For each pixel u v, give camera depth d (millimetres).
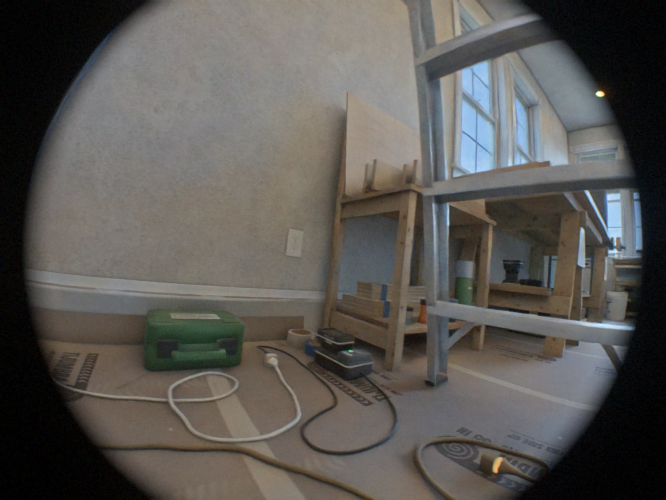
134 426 400
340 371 761
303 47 1153
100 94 725
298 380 711
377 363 919
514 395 708
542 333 513
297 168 1145
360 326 1010
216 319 775
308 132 1175
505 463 368
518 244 2593
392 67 1498
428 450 449
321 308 1204
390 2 1503
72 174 696
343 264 1293
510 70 2580
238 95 992
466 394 709
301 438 458
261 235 1055
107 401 449
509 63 2584
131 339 774
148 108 815
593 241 2285
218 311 883
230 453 389
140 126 804
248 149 1021
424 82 597
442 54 547
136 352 721
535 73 3095
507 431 515
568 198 1179
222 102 958
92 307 723
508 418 573
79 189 710
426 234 678
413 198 903
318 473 362
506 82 2507
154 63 814
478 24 2212
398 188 921
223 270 971
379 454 432
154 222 840
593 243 2375
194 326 686
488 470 377
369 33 1393
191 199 906
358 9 1348
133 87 783
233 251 992
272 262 1082
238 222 1002
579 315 1385
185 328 672
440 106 655
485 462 384
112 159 762
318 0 1196
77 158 701
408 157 1411
